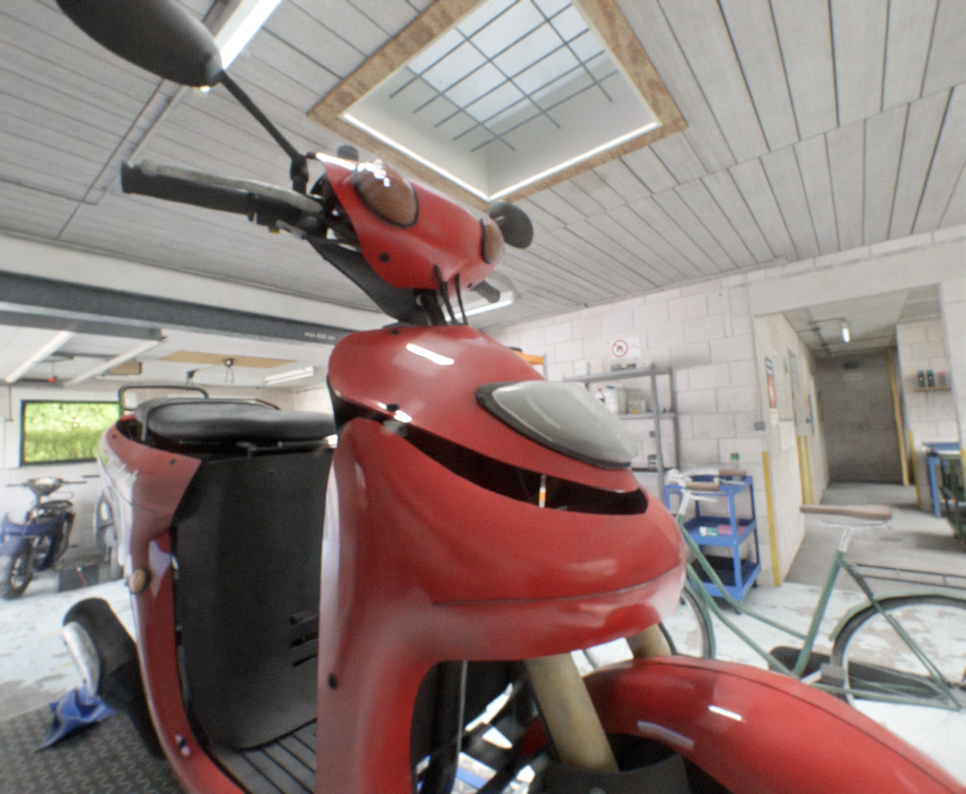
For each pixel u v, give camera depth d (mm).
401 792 467
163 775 1074
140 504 884
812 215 2762
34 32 1313
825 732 363
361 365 522
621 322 4444
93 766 1117
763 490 3670
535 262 3305
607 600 395
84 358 4677
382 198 587
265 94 1588
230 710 732
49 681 2678
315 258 3030
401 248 624
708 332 3955
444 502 410
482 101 2320
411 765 649
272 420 846
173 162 1938
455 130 2197
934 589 1556
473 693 712
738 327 3813
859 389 9230
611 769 400
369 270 782
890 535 4933
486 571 385
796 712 380
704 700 404
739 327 3809
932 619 2900
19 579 4262
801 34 1452
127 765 1115
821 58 1554
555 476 460
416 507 409
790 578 3769
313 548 865
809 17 1392
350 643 438
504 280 897
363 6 1283
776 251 3325
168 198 544
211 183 510
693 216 2696
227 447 1212
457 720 535
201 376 6251
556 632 385
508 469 584
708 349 3951
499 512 412
